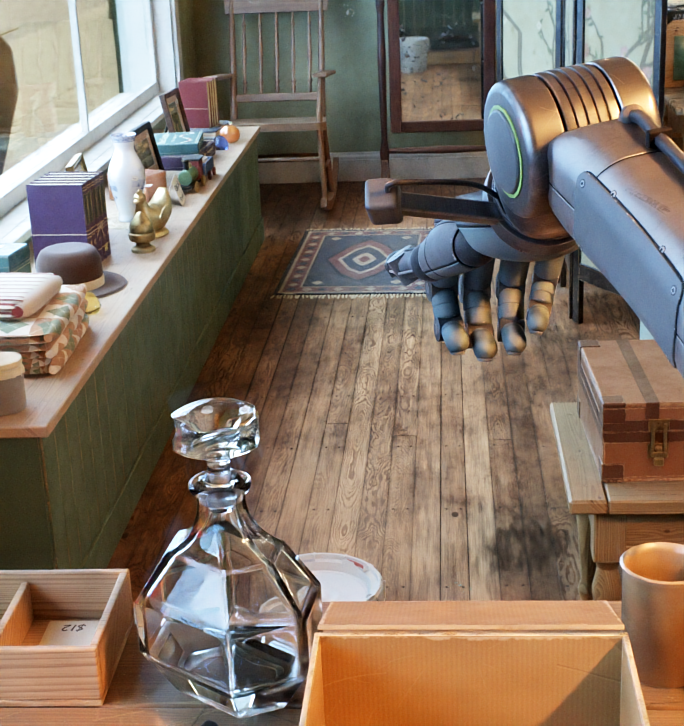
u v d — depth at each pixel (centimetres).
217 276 495.4
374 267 564.6
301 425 407.4
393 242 601.2
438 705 90.7
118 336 346.2
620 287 64.3
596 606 95.7
